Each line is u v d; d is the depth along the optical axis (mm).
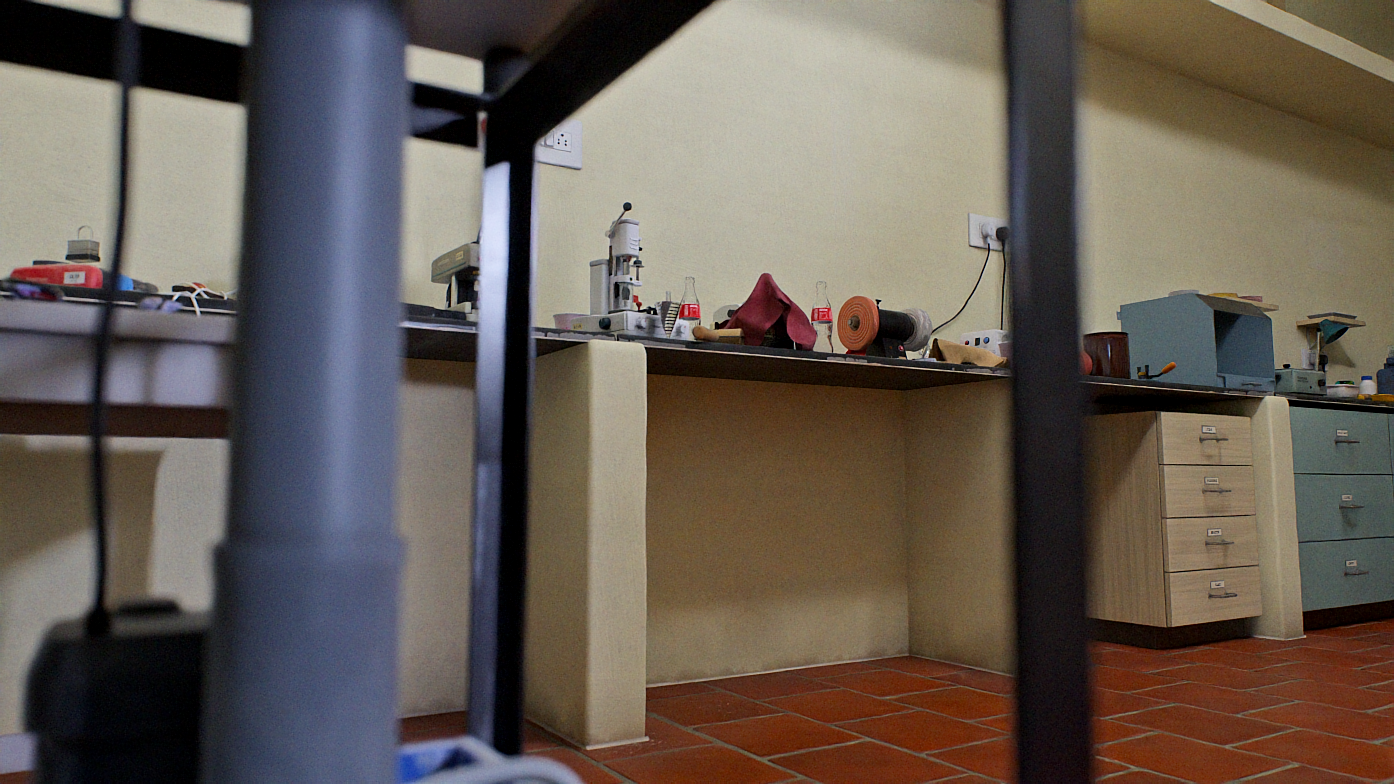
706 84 2665
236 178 2021
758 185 2728
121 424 1433
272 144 363
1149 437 2988
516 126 689
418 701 2119
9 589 1761
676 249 2568
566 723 1925
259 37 371
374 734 356
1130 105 3680
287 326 355
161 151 1953
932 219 3075
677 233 2574
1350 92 4041
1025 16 280
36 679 398
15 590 1766
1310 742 1880
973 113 3219
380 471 370
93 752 403
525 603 641
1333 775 1667
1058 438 275
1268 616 3154
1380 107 4203
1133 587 3008
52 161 1854
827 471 2766
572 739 1895
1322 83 3950
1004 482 2593
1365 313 4492
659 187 2557
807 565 2700
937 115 3129
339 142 366
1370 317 4513
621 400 1946
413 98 647
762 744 1874
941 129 3132
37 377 827
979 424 2678
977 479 2674
